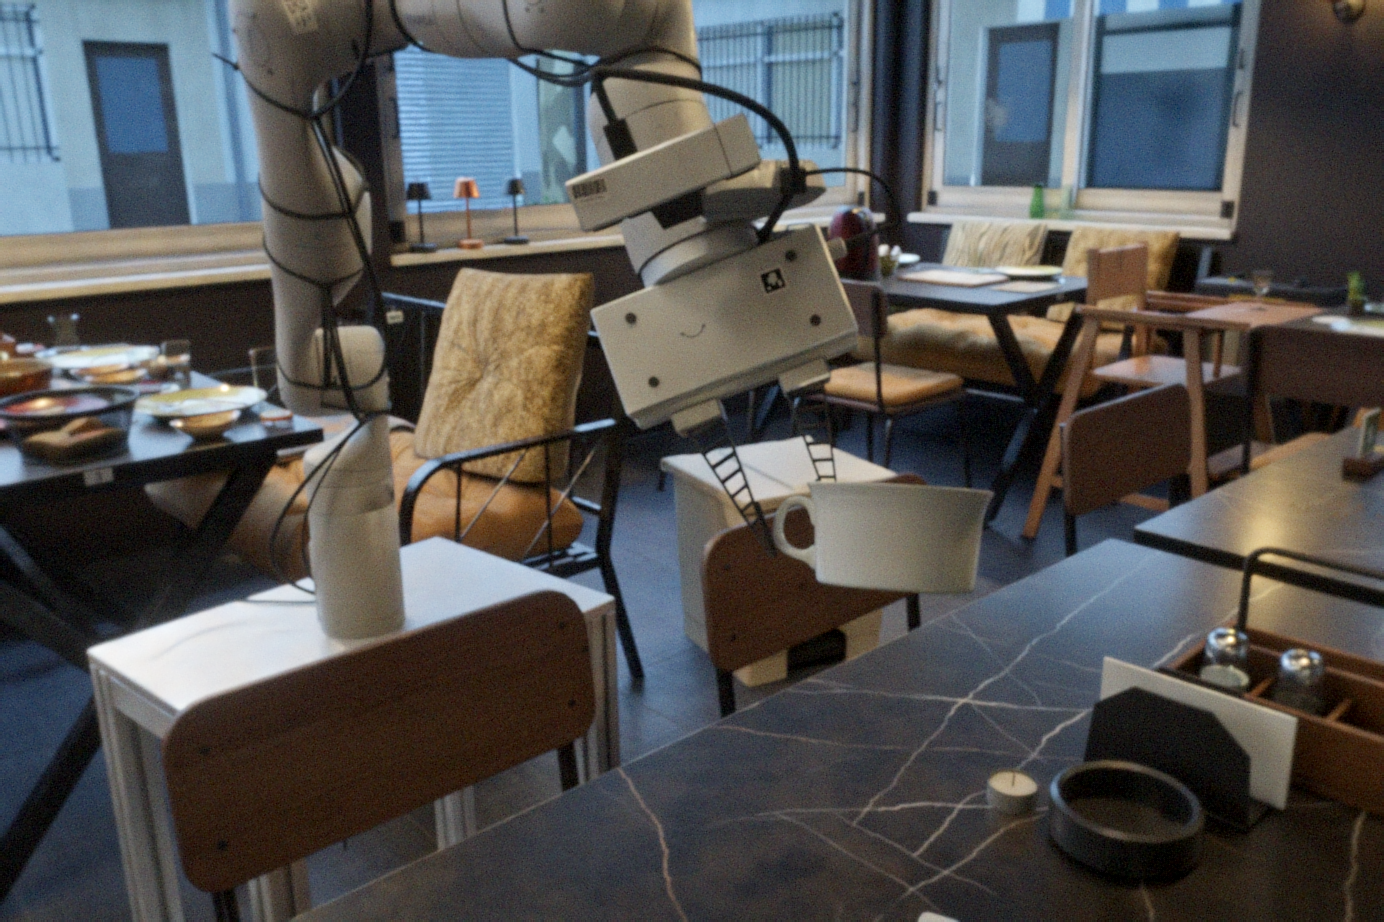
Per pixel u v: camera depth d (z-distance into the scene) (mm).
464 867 814
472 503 2454
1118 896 774
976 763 939
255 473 2033
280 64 849
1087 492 1782
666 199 537
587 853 828
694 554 2815
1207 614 1219
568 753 1145
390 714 998
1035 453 4559
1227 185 4358
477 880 799
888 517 582
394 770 1005
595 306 4341
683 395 633
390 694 997
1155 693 873
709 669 2759
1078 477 1761
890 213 5399
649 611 3099
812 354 638
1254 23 4135
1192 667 994
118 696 1200
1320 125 3984
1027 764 936
